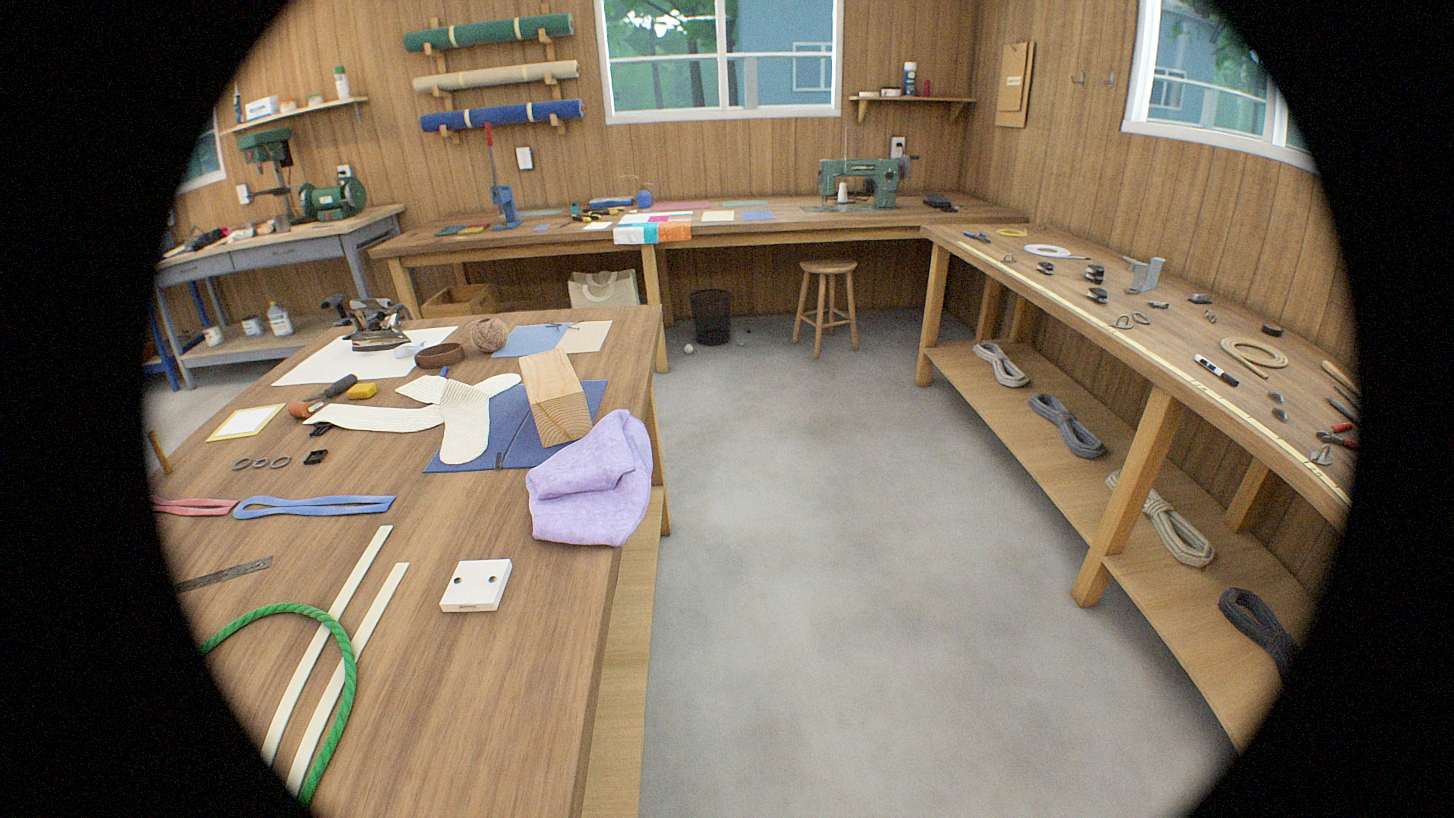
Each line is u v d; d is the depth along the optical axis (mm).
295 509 739
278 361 3253
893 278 3606
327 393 1049
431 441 910
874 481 2035
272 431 949
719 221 2568
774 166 3192
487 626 572
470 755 443
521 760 442
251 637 534
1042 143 2413
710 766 1142
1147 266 1499
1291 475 774
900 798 1063
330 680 499
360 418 978
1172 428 1163
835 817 1036
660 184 3189
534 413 846
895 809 1043
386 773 420
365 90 2750
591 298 2794
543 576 639
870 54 2919
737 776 1121
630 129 3022
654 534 1508
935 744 1164
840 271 2798
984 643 1397
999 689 1274
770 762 1148
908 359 2980
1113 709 1191
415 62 2716
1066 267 1771
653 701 1286
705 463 2166
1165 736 1105
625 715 1041
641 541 1484
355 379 1113
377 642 547
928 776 1100
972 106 3042
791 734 1205
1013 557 1667
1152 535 1419
